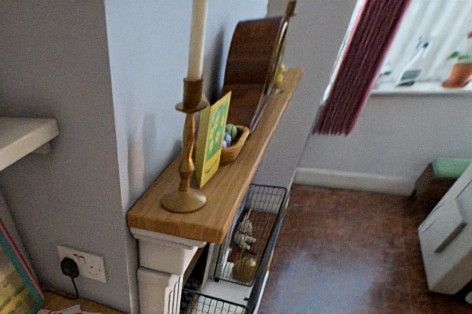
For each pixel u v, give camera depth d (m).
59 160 0.568
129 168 0.550
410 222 2.143
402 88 2.001
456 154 2.096
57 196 0.641
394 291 1.741
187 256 0.678
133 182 0.583
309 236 2.175
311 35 1.658
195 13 0.380
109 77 0.418
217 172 0.658
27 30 0.428
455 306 1.621
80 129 0.499
